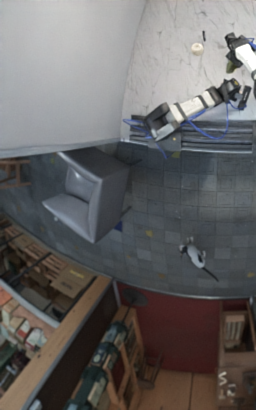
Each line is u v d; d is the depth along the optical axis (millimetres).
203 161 1551
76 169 844
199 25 1061
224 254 1215
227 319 699
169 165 1526
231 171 1524
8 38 225
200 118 897
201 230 1316
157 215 1352
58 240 1039
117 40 822
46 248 936
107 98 751
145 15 1086
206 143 831
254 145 806
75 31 502
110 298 721
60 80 443
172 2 1118
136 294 894
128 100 915
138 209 1356
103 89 718
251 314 731
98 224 742
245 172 1520
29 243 840
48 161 1410
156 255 1173
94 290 697
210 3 1116
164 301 904
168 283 1032
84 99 577
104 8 667
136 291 920
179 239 1267
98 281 844
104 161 1084
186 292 991
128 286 945
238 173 1517
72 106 503
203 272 1119
